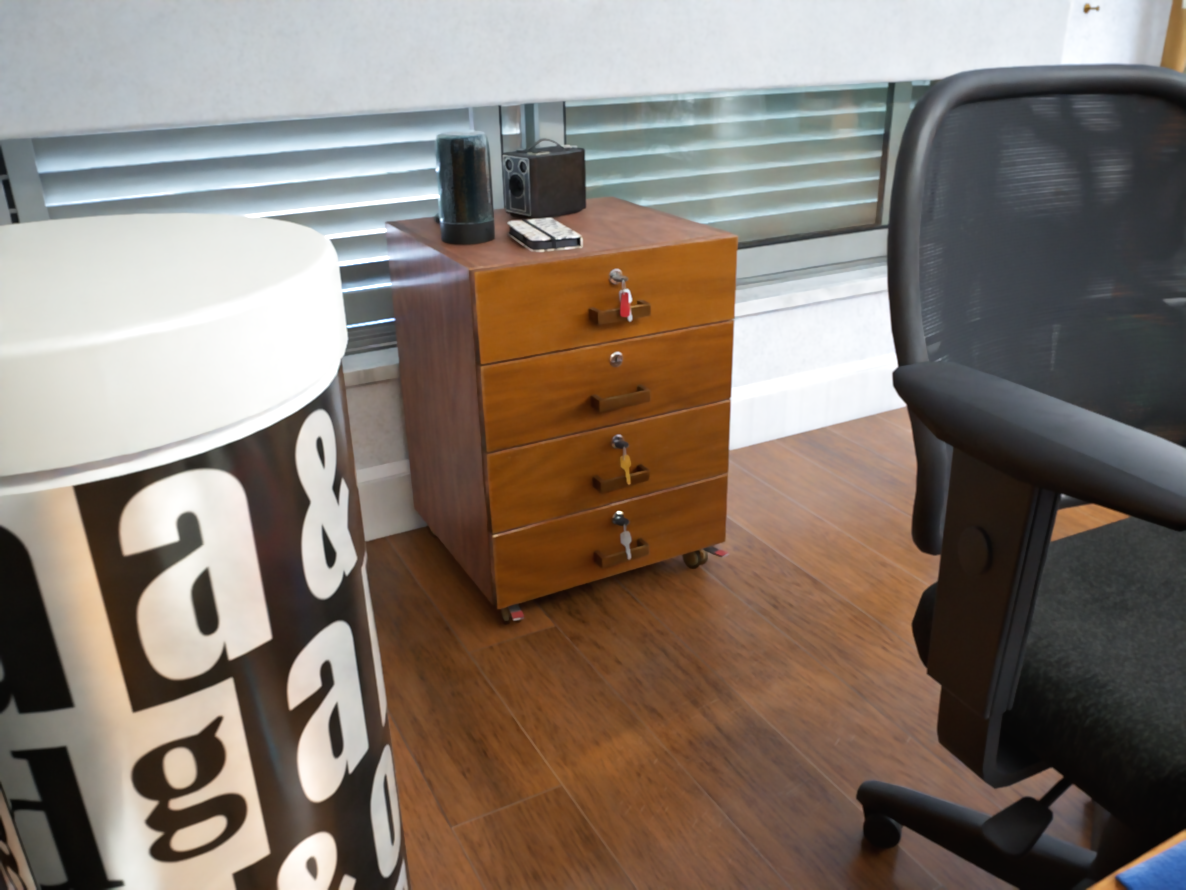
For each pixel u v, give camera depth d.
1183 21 2.533
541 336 1.533
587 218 1.787
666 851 1.277
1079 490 0.617
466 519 1.728
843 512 2.118
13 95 1.466
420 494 1.965
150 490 0.146
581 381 1.598
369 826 0.206
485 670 1.633
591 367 1.597
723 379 1.737
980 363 0.969
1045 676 0.806
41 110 1.490
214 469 0.152
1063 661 0.813
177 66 1.556
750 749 1.450
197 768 0.166
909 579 1.869
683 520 1.811
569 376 1.584
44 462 0.136
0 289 0.154
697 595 1.831
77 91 1.504
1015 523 0.699
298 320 0.160
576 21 1.840
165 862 0.169
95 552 0.145
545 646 1.692
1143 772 0.722
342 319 0.182
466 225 1.590
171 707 0.159
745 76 2.053
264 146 1.881
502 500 1.607
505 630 1.737
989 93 0.908
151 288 0.153
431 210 2.071
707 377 1.718
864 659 1.644
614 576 1.896
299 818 0.184
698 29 1.964
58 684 0.150
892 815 1.230
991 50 2.347
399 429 1.997
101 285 0.155
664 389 1.683
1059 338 1.023
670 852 1.275
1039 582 0.726
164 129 1.771
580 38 1.855
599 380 1.614
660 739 1.473
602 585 1.867
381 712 0.211
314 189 1.939
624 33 1.893
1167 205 1.035
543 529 1.667
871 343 2.542
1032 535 0.699
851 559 1.940
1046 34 2.413
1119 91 0.985
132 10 1.500
